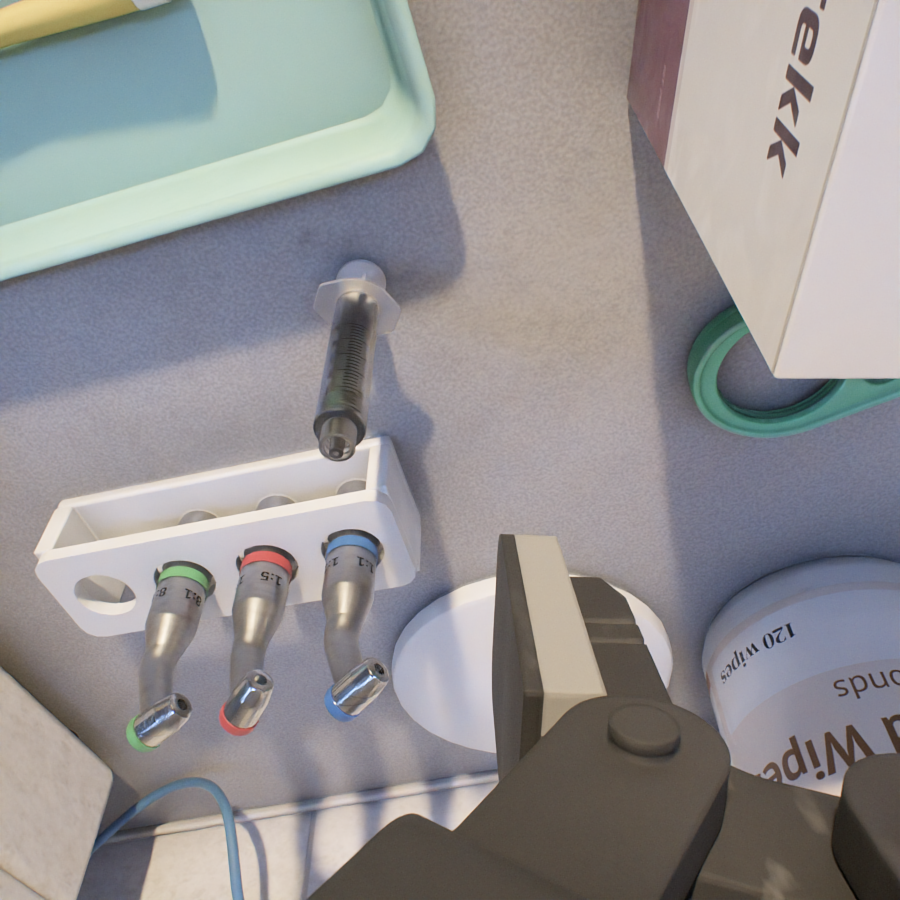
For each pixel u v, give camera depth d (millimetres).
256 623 311
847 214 125
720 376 329
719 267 173
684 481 364
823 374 144
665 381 330
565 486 366
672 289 304
